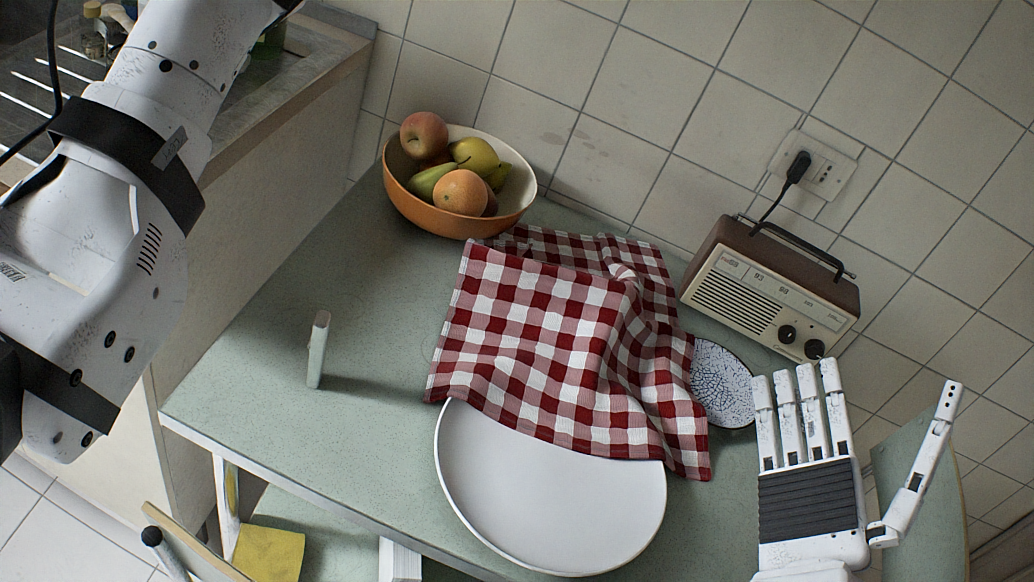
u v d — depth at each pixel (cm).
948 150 86.1
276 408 67.4
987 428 113.7
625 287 84.2
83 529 114.3
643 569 67.1
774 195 99.4
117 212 33.8
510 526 65.3
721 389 89.3
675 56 90.9
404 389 74.5
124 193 34.1
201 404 64.7
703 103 93.9
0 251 33.0
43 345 27.5
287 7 39.0
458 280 82.9
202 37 35.5
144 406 77.7
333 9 98.6
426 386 75.0
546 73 98.0
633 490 72.8
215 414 64.5
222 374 68.0
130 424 82.5
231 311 92.9
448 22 97.0
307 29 96.5
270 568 81.0
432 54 101.0
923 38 78.1
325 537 88.6
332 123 100.5
